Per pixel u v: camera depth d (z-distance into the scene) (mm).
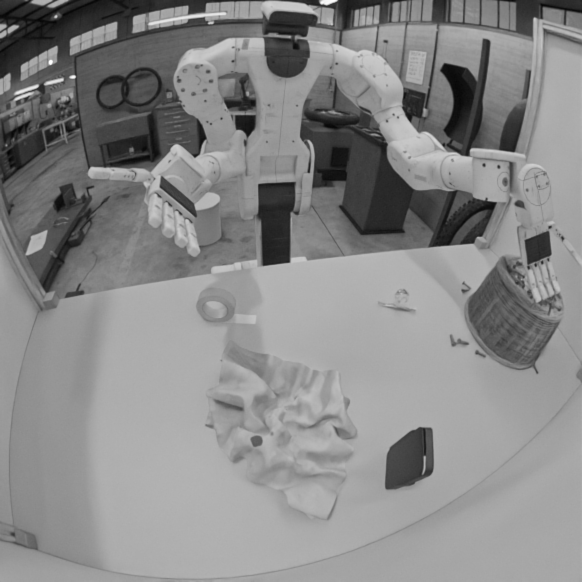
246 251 2179
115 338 588
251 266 1471
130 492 356
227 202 2758
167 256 2097
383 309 704
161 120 3157
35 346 533
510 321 535
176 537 313
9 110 3782
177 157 412
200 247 2193
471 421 481
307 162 785
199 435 456
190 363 563
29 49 4512
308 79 581
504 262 588
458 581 77
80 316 622
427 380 558
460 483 387
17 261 489
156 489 371
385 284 773
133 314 644
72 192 2422
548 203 348
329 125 2954
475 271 855
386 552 235
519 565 50
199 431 462
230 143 721
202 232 2123
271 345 611
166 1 6246
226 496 381
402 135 620
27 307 558
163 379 530
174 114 3156
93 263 2005
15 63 4546
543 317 469
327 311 690
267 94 597
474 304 669
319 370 572
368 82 562
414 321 680
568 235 592
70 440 396
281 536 337
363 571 188
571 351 602
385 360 595
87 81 2689
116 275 1915
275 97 607
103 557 241
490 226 920
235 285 737
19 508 231
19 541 154
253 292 722
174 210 366
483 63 882
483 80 957
